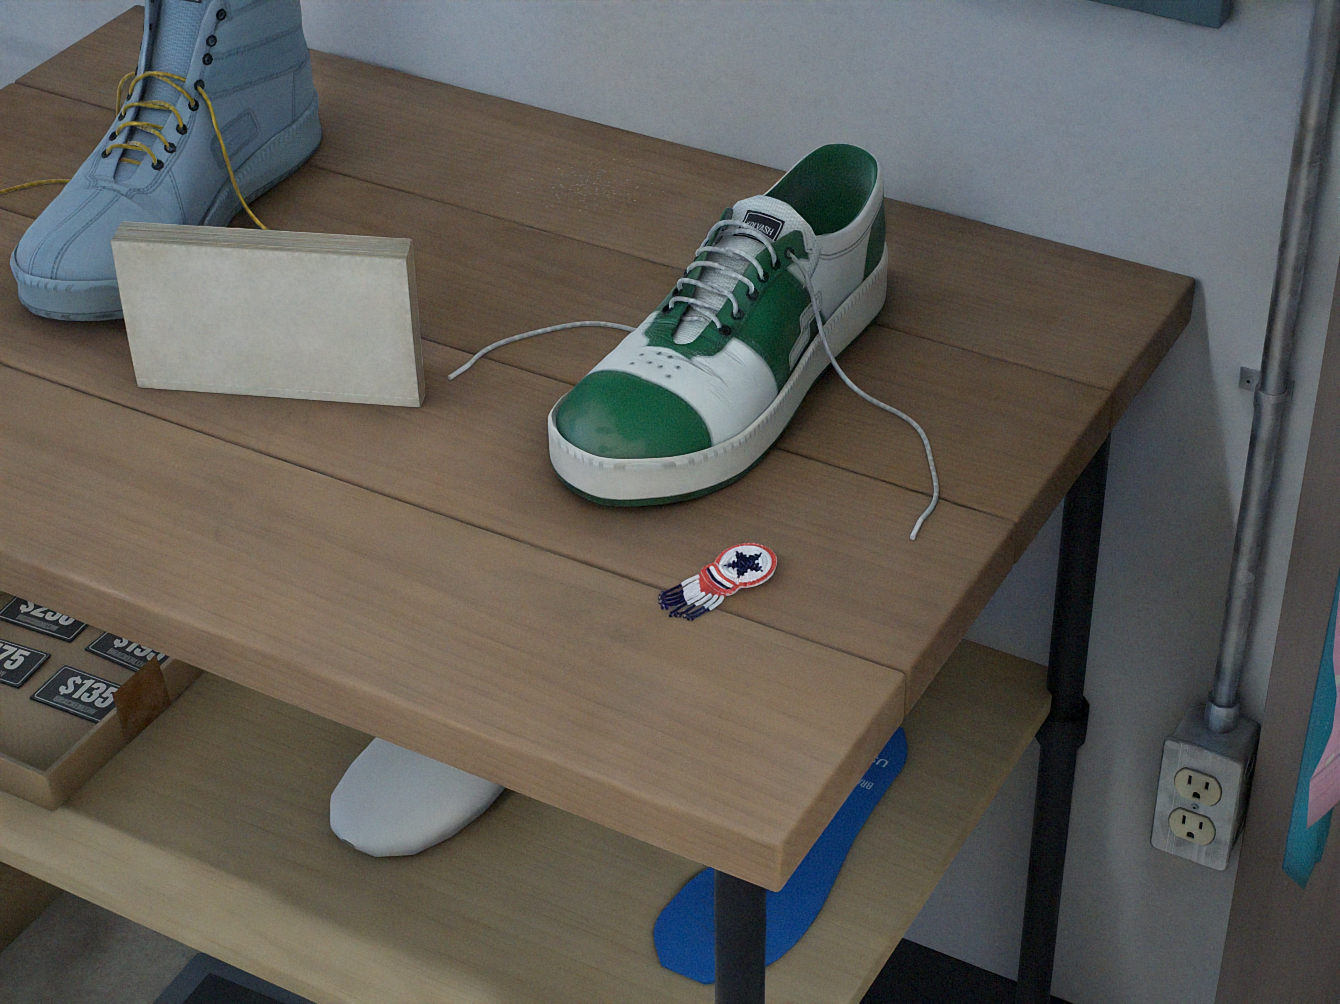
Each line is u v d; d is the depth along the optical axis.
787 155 1.718
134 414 1.500
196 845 1.675
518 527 1.405
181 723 1.773
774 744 1.259
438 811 1.659
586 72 1.767
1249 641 1.746
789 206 1.465
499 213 1.680
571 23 1.750
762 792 1.231
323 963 1.589
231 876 1.652
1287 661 1.714
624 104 1.766
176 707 1.786
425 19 1.815
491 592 1.359
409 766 1.683
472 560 1.382
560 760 1.253
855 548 1.384
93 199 1.586
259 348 1.487
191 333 1.487
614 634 1.329
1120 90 1.562
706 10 1.687
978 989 2.083
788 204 1.465
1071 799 1.851
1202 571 1.733
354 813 1.667
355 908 1.627
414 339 1.470
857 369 1.524
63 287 1.540
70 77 1.849
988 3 1.575
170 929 1.626
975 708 1.770
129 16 1.928
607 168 1.725
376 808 1.665
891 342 1.547
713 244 1.464
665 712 1.279
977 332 1.554
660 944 1.593
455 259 1.634
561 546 1.390
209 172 1.630
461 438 1.474
